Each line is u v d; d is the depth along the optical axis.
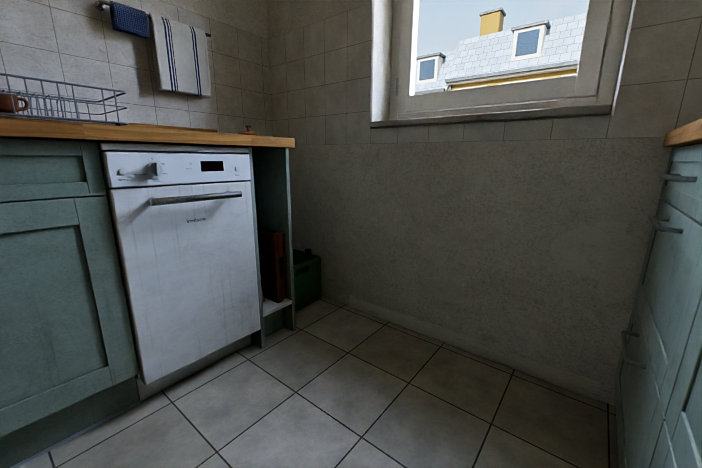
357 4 1.405
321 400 1.089
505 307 1.247
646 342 0.731
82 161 0.810
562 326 1.133
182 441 0.927
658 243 0.821
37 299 0.784
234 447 0.910
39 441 0.874
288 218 1.381
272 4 1.728
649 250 0.894
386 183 1.484
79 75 1.196
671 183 0.807
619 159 0.953
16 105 0.802
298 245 1.972
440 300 1.421
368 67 1.430
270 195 1.429
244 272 1.228
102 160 0.841
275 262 1.392
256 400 1.086
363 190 1.576
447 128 1.258
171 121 1.471
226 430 0.966
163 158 0.936
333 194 1.708
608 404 1.085
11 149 0.705
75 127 0.755
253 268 1.259
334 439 0.939
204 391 1.125
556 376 1.166
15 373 0.773
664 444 0.489
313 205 1.821
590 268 1.049
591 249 1.038
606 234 1.006
